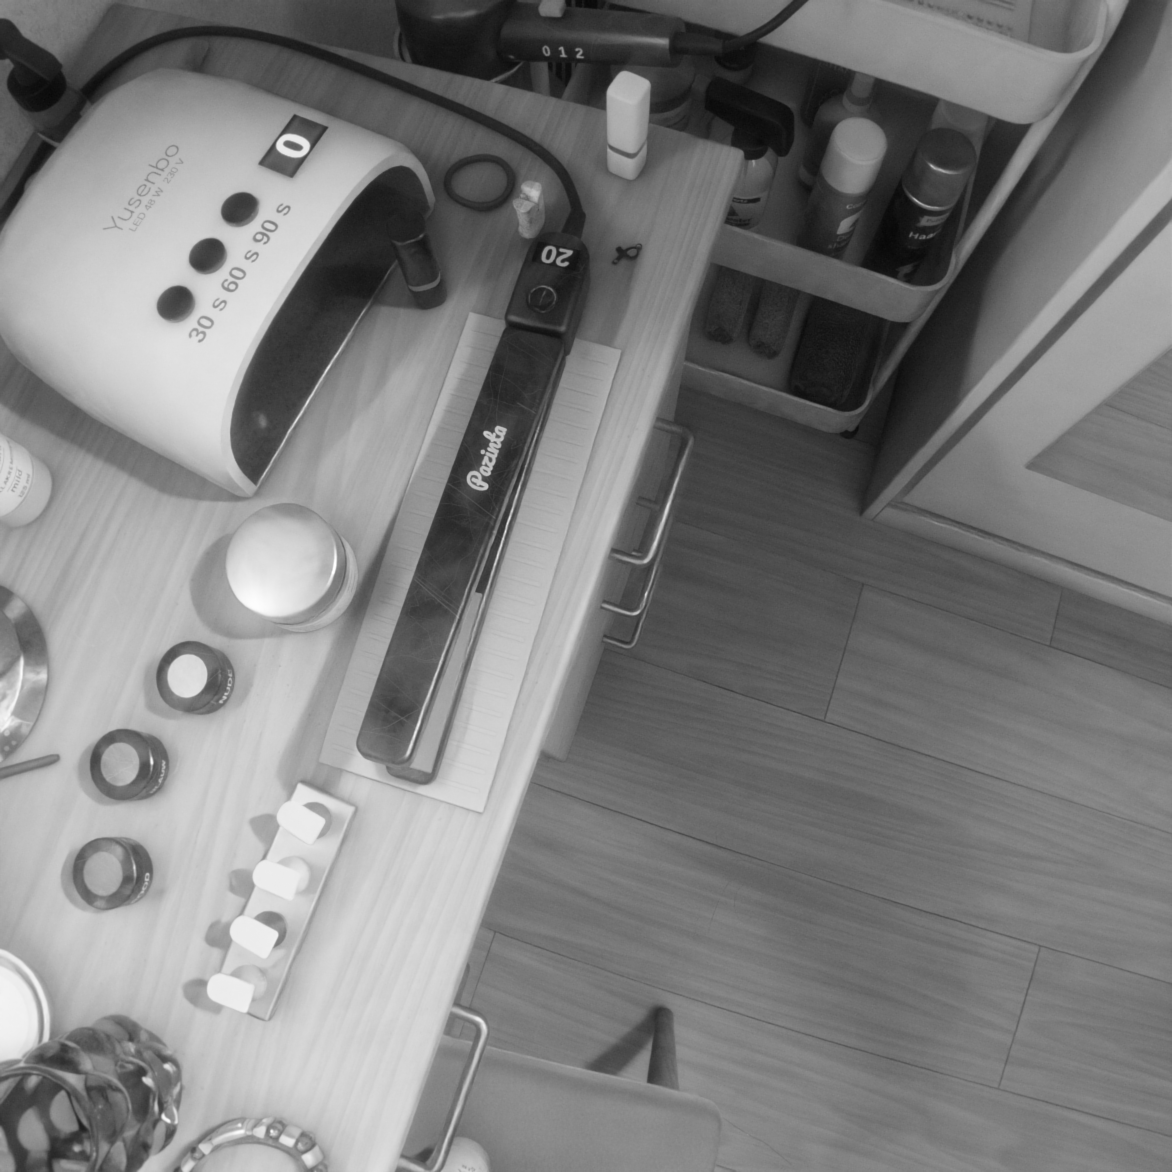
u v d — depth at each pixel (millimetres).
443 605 438
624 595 1272
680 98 904
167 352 440
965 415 922
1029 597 1270
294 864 463
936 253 936
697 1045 1145
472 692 493
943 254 903
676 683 1246
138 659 500
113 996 460
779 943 1172
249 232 445
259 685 497
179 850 478
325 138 467
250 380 527
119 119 466
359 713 491
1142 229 586
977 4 637
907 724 1233
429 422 529
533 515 514
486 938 1175
